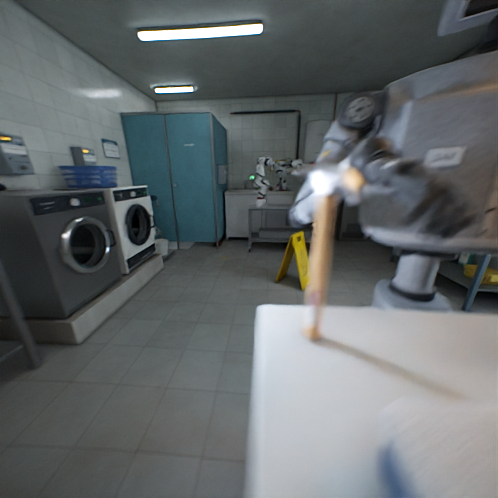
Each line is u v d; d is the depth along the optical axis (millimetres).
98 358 1480
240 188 4350
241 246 3773
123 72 2916
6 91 1760
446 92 529
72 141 2301
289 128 3923
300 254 2318
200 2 1787
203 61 2638
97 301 1790
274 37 2214
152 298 2199
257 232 3801
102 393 1244
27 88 1902
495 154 508
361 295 2207
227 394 1224
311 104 3773
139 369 1390
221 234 3802
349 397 323
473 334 450
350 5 1857
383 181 343
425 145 549
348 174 311
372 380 349
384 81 3319
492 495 163
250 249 3486
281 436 276
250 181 4288
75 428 1083
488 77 497
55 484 903
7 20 1785
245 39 2236
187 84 3278
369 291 2280
